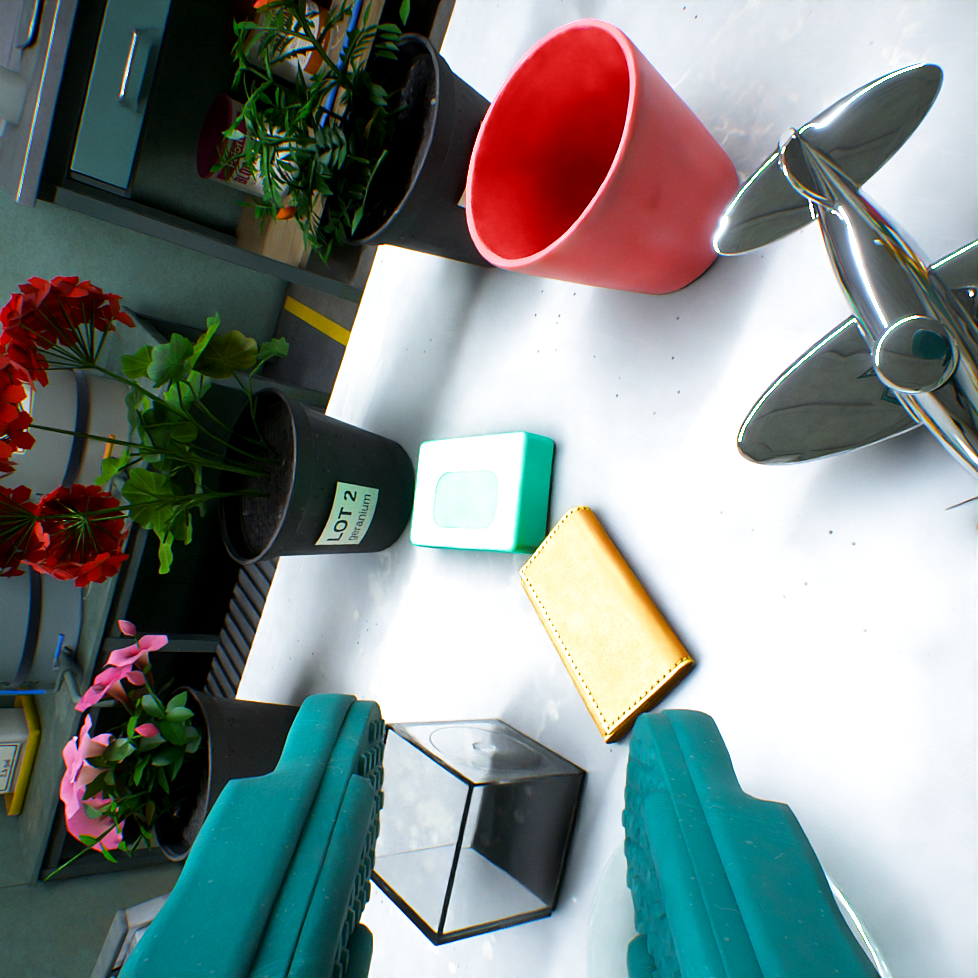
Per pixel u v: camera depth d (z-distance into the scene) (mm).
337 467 532
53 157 1792
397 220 454
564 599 435
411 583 570
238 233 2587
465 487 494
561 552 441
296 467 503
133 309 2561
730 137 407
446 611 536
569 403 472
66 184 2281
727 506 383
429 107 459
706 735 113
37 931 2413
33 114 1721
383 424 624
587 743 430
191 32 2350
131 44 1751
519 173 414
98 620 2255
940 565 308
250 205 466
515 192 415
